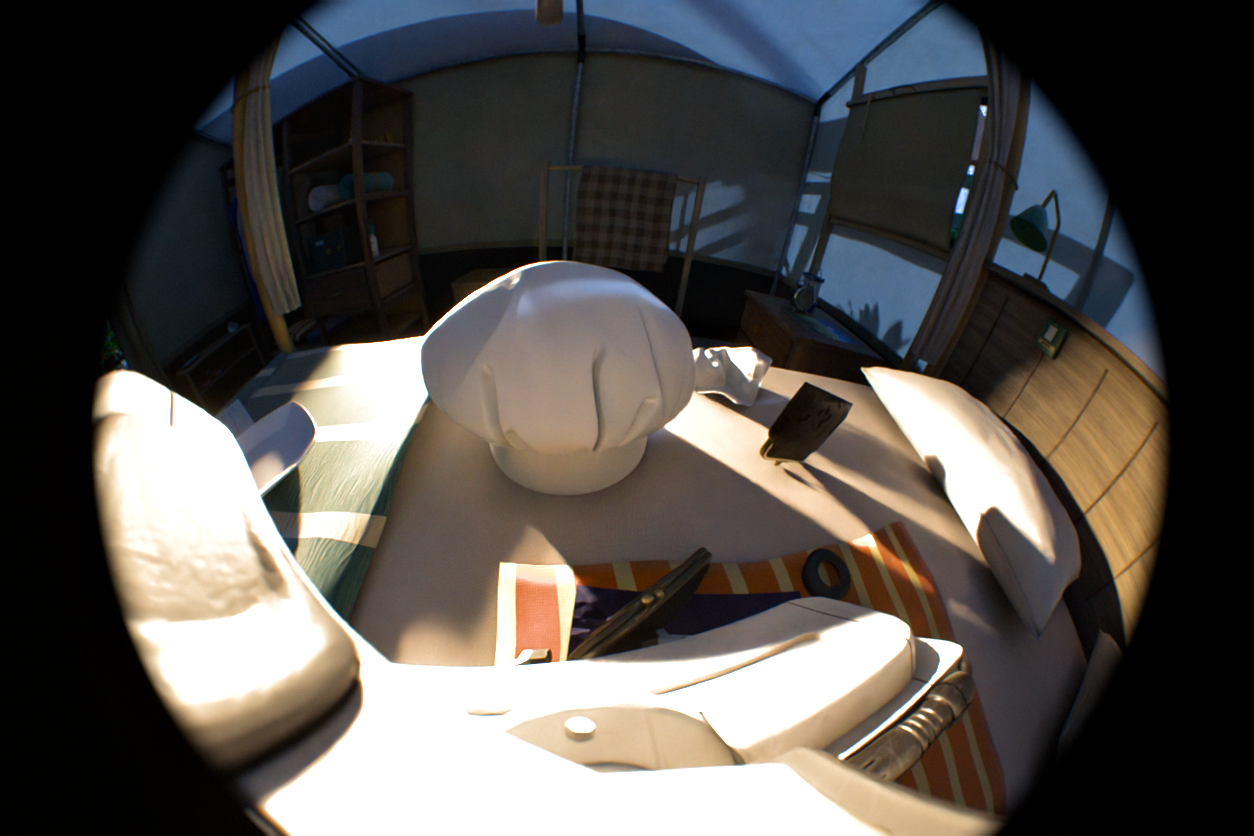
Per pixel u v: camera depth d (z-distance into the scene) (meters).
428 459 0.319
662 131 1.172
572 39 0.716
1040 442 0.308
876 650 0.050
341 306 1.186
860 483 0.368
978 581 0.237
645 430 0.241
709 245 1.647
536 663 0.121
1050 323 0.244
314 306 1.139
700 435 0.405
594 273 0.237
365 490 0.250
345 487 0.253
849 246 1.080
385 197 1.012
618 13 0.549
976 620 0.196
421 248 1.512
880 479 0.378
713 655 0.082
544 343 0.204
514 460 0.285
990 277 0.398
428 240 1.488
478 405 0.205
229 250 0.733
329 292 1.112
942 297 0.505
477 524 0.270
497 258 1.640
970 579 0.242
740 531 0.299
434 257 1.571
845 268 1.138
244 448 0.240
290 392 0.366
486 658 0.183
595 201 1.270
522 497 0.302
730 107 1.041
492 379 0.214
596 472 0.297
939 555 0.276
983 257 0.376
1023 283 0.287
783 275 1.711
